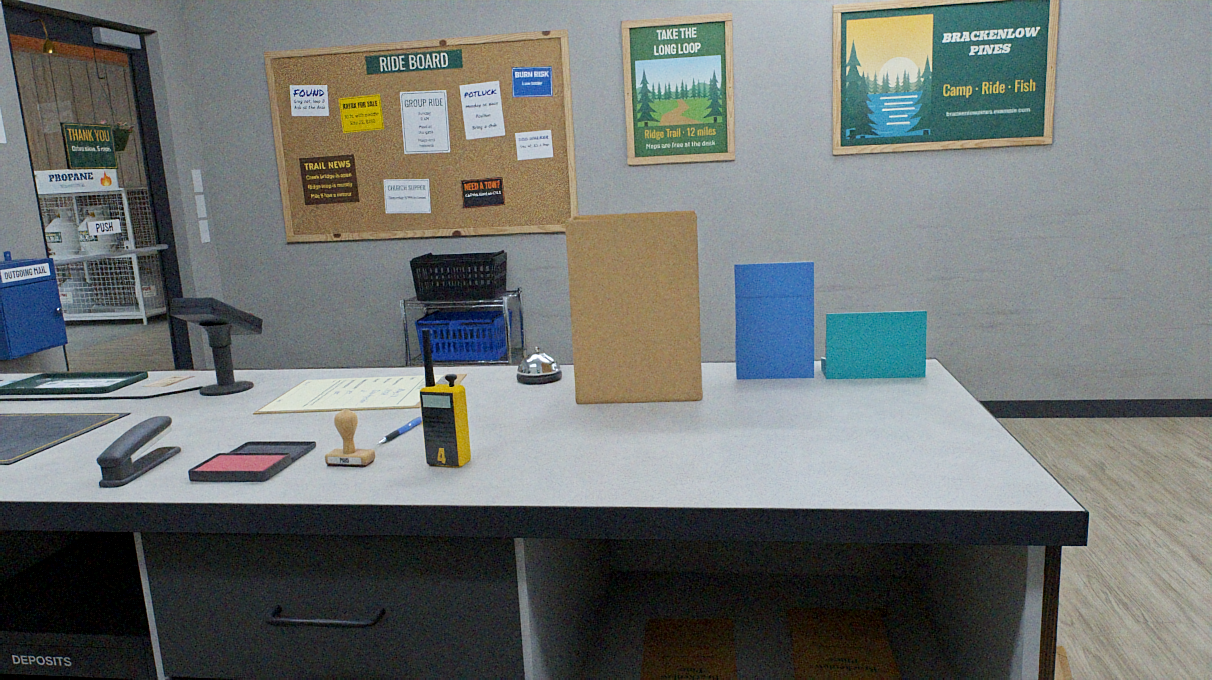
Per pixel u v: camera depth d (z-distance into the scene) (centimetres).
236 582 110.3
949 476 102.8
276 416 143.9
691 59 407.1
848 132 403.8
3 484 116.8
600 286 137.7
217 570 110.4
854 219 411.9
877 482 102.0
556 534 100.2
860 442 116.4
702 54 406.0
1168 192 390.2
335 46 428.4
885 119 400.3
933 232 408.0
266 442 127.3
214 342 160.7
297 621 106.0
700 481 105.2
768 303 149.6
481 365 173.7
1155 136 386.3
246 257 460.1
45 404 160.0
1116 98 385.4
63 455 128.4
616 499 100.8
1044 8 381.7
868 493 98.9
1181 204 390.4
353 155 439.1
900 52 393.6
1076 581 260.8
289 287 460.1
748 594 158.4
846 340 148.2
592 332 139.3
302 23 430.5
